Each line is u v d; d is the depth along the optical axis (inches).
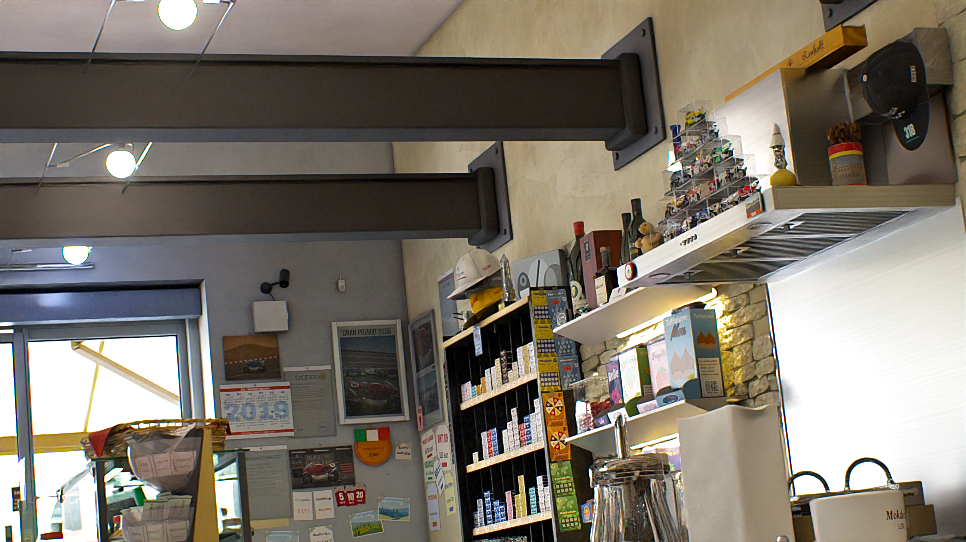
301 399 313.41
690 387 204.20
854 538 44.71
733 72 205.62
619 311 221.51
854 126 164.05
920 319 171.32
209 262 313.18
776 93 174.76
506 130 221.29
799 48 191.54
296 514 308.69
